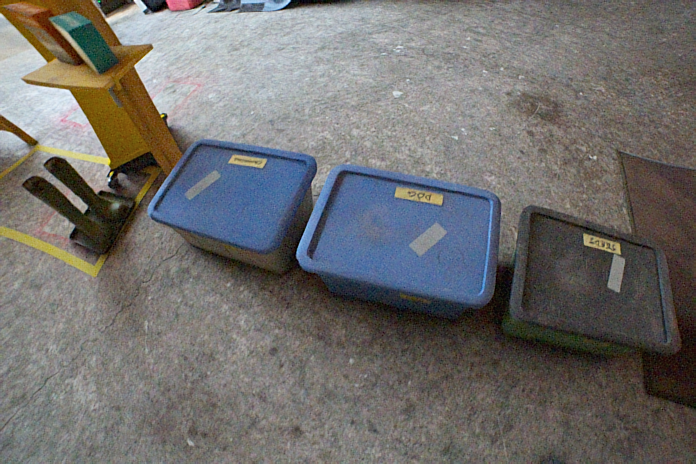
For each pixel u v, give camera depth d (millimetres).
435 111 1724
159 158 1386
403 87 1844
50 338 1200
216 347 1171
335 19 2387
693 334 1037
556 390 1007
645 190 1397
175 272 1338
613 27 2298
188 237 1285
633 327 827
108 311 1257
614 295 885
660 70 1941
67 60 812
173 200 1180
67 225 1529
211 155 1281
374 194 1126
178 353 1161
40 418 1037
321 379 1101
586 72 1938
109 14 3235
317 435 1005
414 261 997
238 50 2249
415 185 1135
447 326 1165
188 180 1224
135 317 1240
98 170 1729
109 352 1163
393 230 1053
